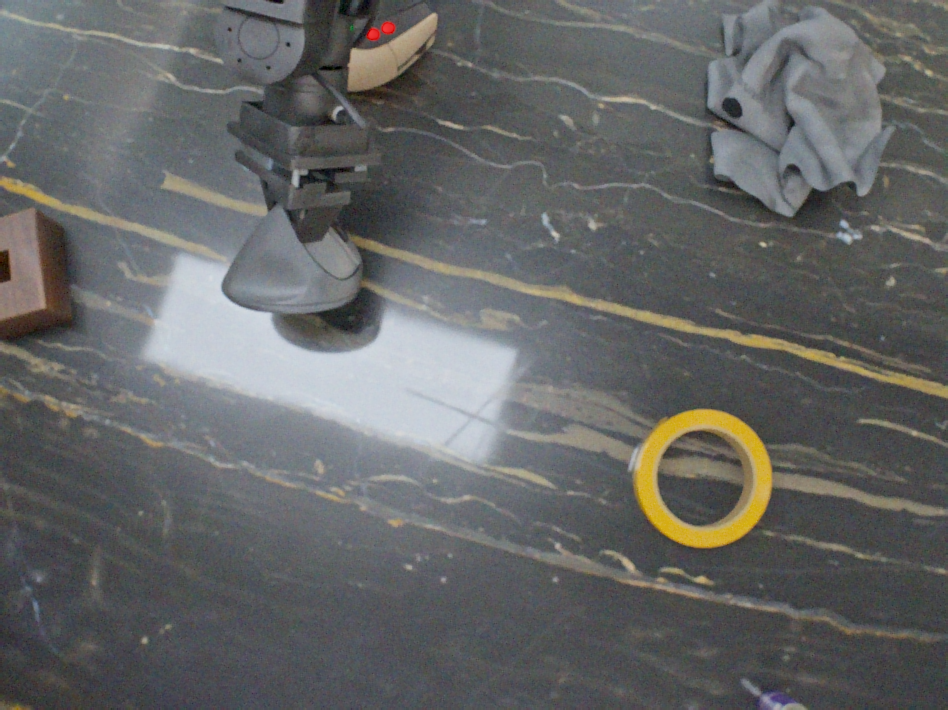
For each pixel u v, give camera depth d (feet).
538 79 2.374
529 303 2.151
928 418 2.049
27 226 2.033
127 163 2.273
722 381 2.084
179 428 2.025
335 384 2.072
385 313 2.137
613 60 2.399
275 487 1.981
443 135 2.310
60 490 1.960
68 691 1.790
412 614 1.882
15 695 1.780
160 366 2.078
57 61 2.387
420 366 2.091
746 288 2.169
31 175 2.257
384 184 2.259
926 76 2.402
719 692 1.819
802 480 1.997
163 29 2.425
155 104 2.337
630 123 2.330
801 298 2.161
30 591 1.870
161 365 2.079
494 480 1.996
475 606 1.891
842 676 1.827
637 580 1.914
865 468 2.006
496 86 2.365
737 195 2.259
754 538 1.948
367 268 2.177
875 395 2.071
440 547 1.939
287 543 1.935
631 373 2.090
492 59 2.395
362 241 2.203
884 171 2.291
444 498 1.980
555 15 2.449
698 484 1.995
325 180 1.813
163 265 2.172
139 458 1.996
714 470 2.007
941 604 1.883
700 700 1.813
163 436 2.017
